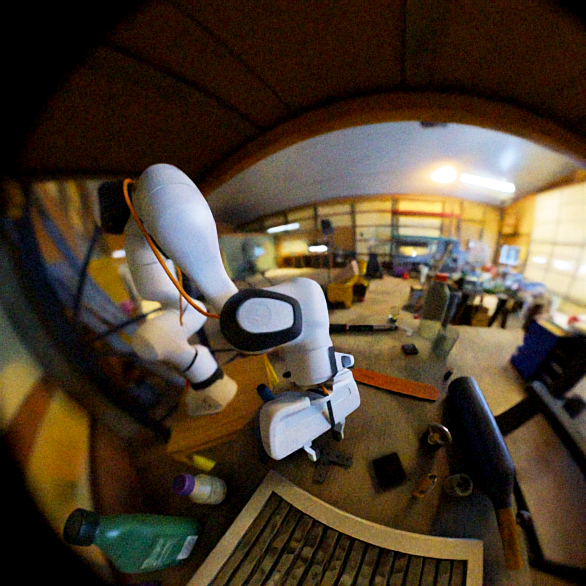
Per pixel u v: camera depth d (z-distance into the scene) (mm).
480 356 1270
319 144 2874
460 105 167
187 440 197
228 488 93
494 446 112
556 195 1564
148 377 757
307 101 247
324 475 149
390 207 6187
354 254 7119
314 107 279
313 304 215
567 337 519
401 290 3699
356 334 559
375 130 2339
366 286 2845
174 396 716
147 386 539
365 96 229
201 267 170
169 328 207
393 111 246
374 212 6507
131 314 577
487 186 3398
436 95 172
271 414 132
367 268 4983
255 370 519
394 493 120
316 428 167
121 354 270
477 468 105
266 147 384
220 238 5095
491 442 119
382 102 233
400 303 2841
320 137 2600
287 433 135
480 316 1785
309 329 201
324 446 199
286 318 168
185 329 257
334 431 210
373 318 681
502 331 1646
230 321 128
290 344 187
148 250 144
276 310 162
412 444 193
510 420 276
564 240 1735
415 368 379
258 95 173
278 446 118
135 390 422
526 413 234
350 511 100
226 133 284
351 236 7250
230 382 403
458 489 90
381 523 81
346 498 118
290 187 5172
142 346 139
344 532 67
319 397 190
